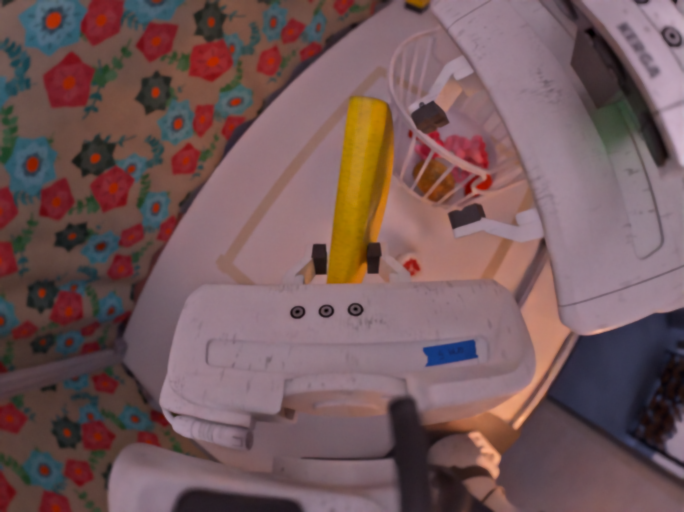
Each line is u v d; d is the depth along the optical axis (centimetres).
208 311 12.8
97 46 16.1
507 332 10.6
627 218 5.6
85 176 28.5
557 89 6.6
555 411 70.0
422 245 52.8
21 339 24.0
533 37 6.4
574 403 119.2
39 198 20.6
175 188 51.8
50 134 18.0
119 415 43.6
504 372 8.7
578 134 6.5
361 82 56.7
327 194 55.2
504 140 52.7
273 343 11.5
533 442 68.9
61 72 13.7
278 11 38.7
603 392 116.2
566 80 6.1
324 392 8.8
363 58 57.3
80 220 30.7
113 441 35.3
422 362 10.5
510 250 51.1
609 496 23.6
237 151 57.9
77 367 38.6
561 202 7.6
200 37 29.3
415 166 48.5
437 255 52.4
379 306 12.6
